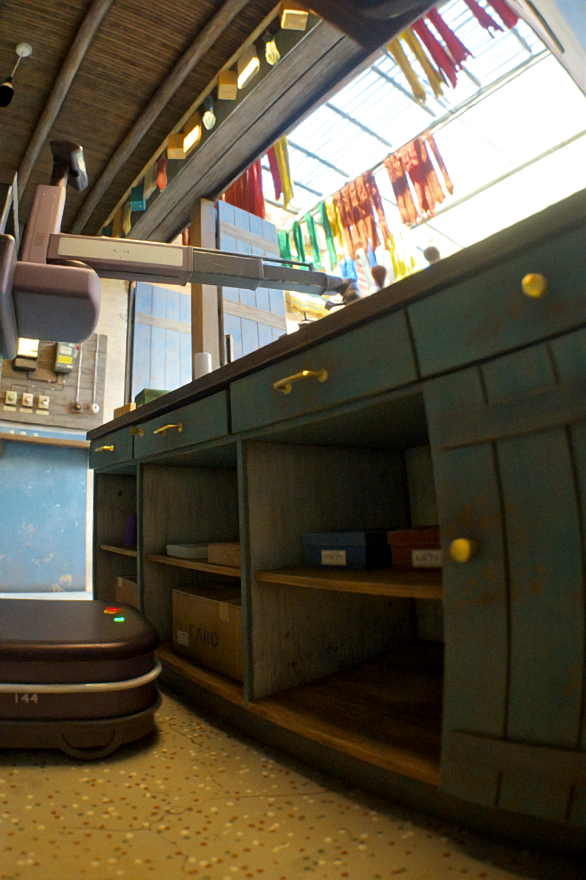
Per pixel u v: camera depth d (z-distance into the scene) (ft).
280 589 2.865
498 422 1.532
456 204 16.425
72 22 5.397
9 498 8.222
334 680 2.714
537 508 1.352
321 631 2.927
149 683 2.558
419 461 3.873
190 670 3.105
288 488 3.171
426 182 11.528
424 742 1.646
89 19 5.197
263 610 2.744
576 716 0.964
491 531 1.481
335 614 3.041
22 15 5.154
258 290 8.307
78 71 6.292
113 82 6.577
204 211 8.172
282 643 2.731
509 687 1.217
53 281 3.503
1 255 3.069
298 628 2.836
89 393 9.773
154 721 2.574
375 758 1.613
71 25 5.446
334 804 1.614
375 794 1.631
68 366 9.415
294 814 1.566
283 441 3.212
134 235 9.632
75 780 1.879
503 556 1.413
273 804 1.676
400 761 1.513
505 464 1.499
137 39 5.802
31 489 8.516
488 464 1.557
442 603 3.316
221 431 3.188
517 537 1.389
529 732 1.075
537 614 1.234
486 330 1.661
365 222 13.434
